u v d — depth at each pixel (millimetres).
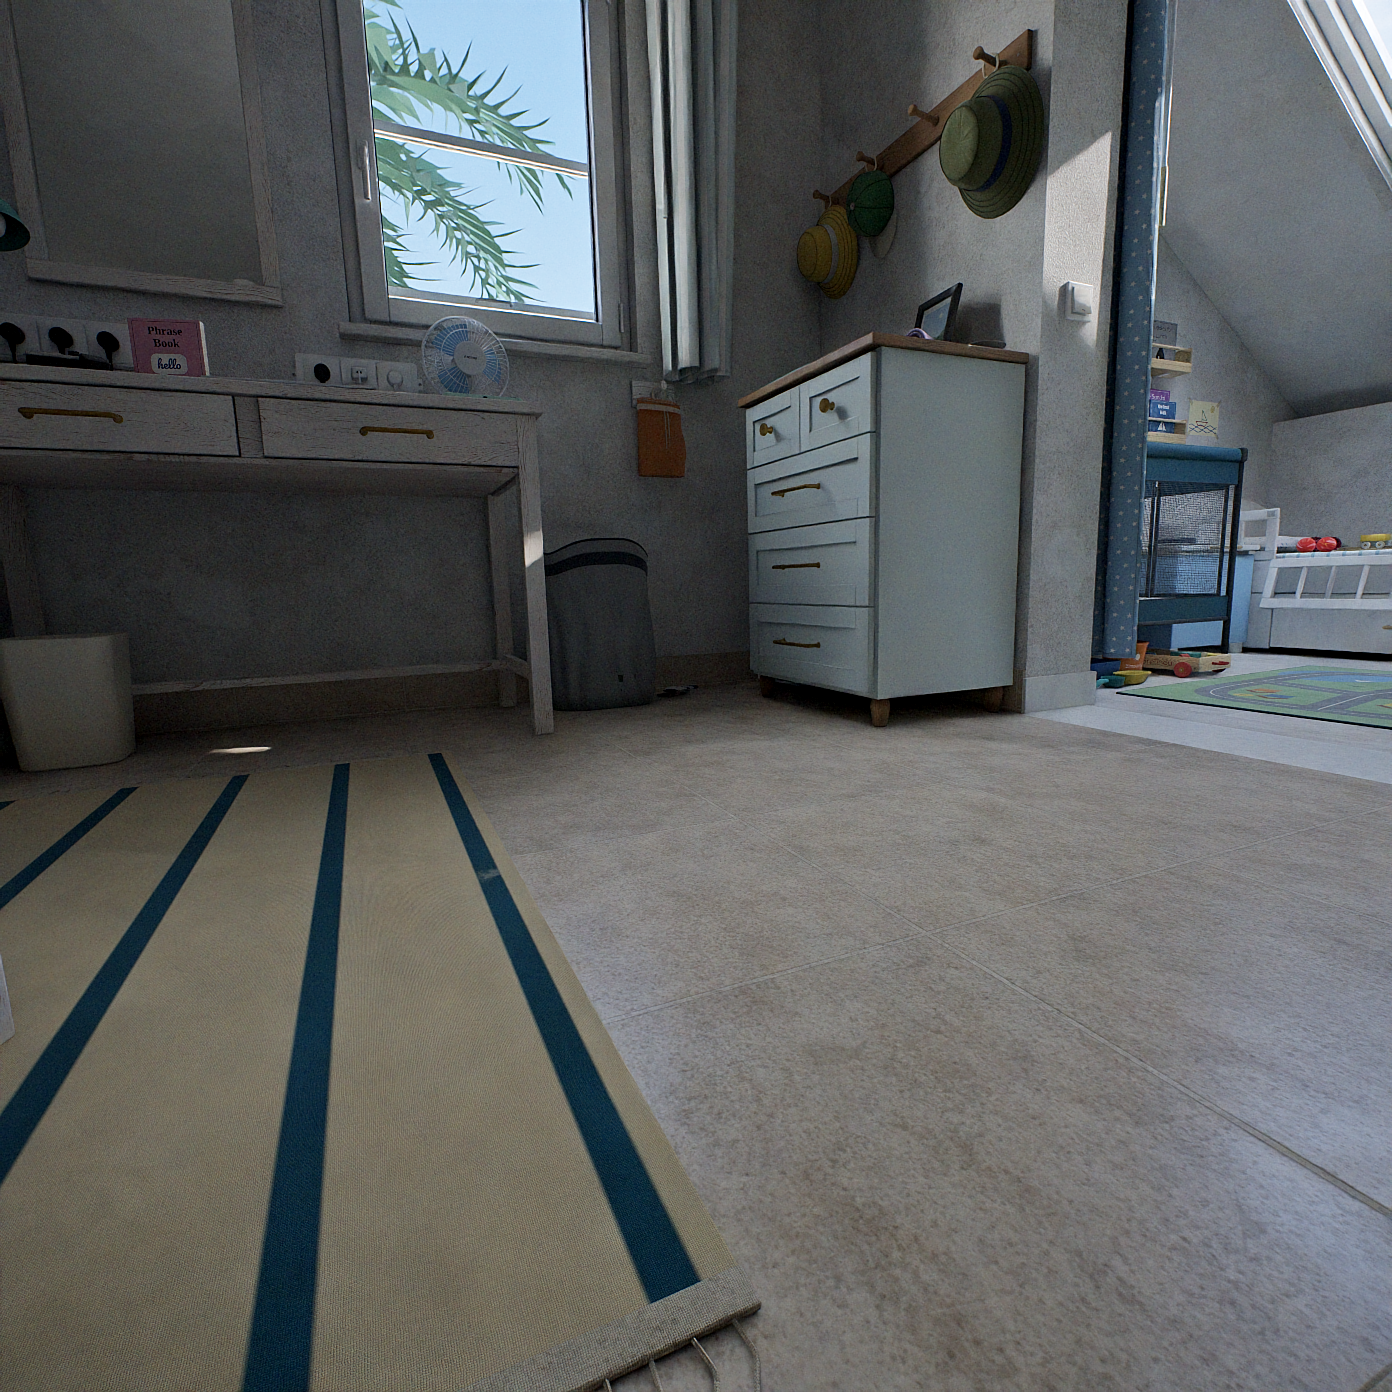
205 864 959
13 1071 548
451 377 1832
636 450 2307
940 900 807
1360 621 2713
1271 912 758
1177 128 2703
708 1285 367
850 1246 392
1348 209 2690
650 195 2222
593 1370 329
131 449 1361
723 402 2405
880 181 2077
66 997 648
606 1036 572
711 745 1598
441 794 1255
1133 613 1911
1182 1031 567
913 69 2021
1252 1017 582
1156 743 1508
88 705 1530
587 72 2161
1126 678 2267
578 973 675
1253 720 1708
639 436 2305
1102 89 1711
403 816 1139
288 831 1082
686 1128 480
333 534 1994
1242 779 1236
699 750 1554
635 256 2227
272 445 1451
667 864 930
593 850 986
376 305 1993
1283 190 2732
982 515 1764
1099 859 909
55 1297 370
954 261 1950
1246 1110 483
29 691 1486
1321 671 2423
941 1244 392
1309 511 3486
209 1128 484
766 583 2103
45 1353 343
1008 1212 411
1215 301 3285
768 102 2334
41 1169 453
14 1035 594
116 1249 396
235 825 1117
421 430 1521
